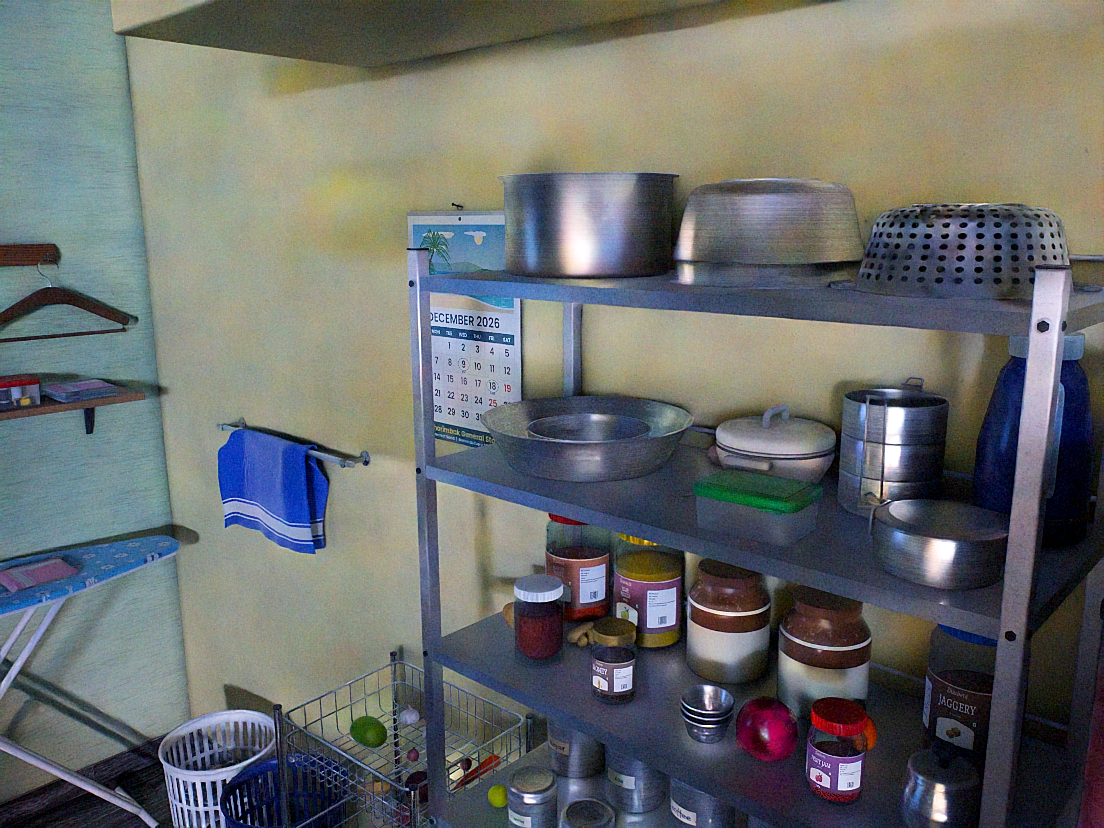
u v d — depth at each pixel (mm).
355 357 2222
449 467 1458
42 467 2765
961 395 1266
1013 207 980
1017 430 1083
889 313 923
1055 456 1065
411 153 1965
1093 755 584
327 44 1731
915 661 1372
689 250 1194
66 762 2940
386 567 2273
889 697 1375
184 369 2848
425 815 2329
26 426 2717
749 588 1402
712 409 1547
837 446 1403
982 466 1127
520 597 1459
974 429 1261
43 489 2776
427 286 1402
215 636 2999
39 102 2626
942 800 1032
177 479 3007
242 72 2361
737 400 1511
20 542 2748
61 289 2697
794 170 1380
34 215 2656
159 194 2777
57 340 2748
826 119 1334
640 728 1297
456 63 1830
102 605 2956
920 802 1045
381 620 2325
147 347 2950
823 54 1321
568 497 1298
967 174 1215
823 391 1404
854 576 1007
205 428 2815
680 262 1230
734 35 1411
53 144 2667
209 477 2849
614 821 1465
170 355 2899
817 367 1405
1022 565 872
